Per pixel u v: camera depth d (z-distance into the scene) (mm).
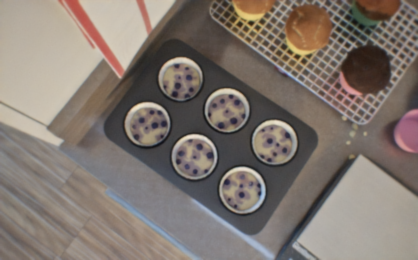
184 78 609
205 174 585
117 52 399
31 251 1473
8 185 1510
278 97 632
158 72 606
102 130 621
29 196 1504
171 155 591
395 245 580
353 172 596
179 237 597
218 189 584
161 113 602
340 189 592
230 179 587
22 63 410
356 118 627
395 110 630
